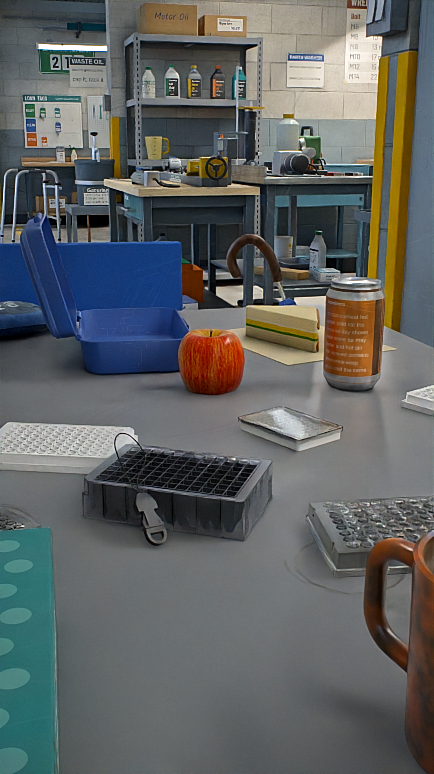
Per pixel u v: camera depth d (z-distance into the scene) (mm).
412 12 1830
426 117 1838
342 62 6353
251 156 4600
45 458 706
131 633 473
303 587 523
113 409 876
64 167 10238
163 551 569
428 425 827
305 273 4181
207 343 910
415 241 1925
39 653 348
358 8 6273
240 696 419
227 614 492
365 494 663
